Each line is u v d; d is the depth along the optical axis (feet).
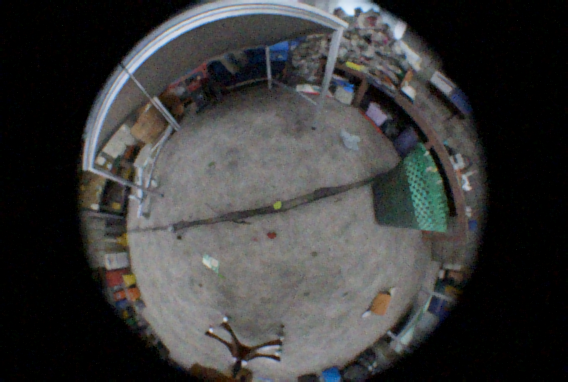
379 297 0.772
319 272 1.369
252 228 1.630
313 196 1.825
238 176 1.913
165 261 1.135
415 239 1.214
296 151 2.080
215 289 1.155
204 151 2.169
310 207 1.736
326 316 0.916
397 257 1.192
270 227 1.639
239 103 2.963
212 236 1.553
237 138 2.238
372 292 0.978
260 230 1.622
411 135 1.300
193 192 1.816
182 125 2.993
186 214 1.654
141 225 1.311
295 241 1.567
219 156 2.082
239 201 1.767
